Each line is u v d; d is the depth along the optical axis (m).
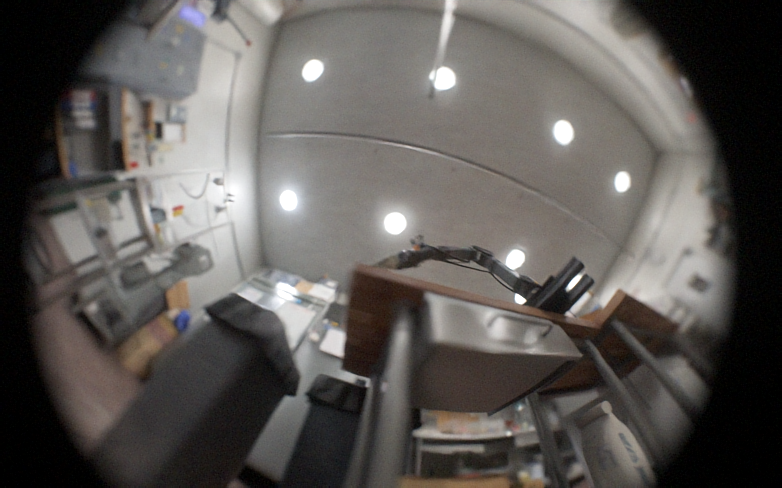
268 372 0.417
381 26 1.329
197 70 0.705
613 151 1.200
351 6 1.111
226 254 2.678
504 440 0.995
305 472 0.278
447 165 2.289
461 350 0.238
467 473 0.823
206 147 1.596
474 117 1.856
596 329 0.323
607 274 2.149
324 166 2.636
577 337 0.354
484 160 2.120
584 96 1.023
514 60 1.199
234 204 2.577
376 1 1.005
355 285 0.410
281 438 0.723
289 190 2.945
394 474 0.108
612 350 0.368
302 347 1.478
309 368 1.304
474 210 2.503
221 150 1.878
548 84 1.205
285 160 2.679
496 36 1.061
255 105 2.053
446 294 0.375
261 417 0.379
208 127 1.467
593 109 1.055
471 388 0.321
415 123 2.091
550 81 1.163
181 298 1.357
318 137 2.413
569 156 1.633
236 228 2.795
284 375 0.494
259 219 3.387
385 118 2.129
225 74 1.204
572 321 0.345
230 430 0.234
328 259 3.488
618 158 1.200
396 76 1.772
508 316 0.260
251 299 1.838
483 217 2.517
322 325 1.792
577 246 2.221
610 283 2.025
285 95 2.084
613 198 1.554
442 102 1.856
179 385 0.180
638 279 1.312
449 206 2.567
